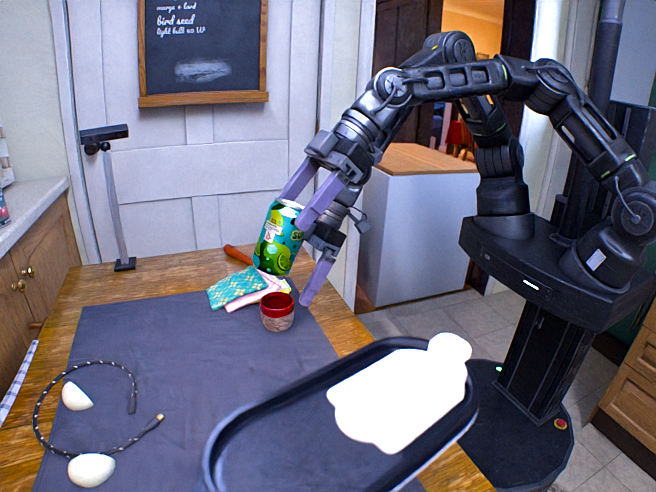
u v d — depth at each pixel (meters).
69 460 0.403
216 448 0.216
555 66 0.580
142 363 0.613
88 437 0.445
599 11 1.594
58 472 0.384
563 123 0.627
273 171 1.423
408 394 0.273
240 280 0.844
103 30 0.990
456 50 0.678
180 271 0.930
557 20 1.605
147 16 1.015
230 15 1.118
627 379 1.079
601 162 0.582
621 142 0.567
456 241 2.101
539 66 0.585
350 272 1.736
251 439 0.229
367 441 0.233
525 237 0.838
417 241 1.988
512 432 1.014
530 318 1.054
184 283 0.879
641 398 1.017
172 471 0.425
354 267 1.742
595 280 0.619
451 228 2.045
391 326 1.926
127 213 1.276
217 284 0.860
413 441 0.234
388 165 1.881
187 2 1.046
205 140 1.278
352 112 0.562
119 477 0.398
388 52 3.170
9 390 0.540
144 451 0.446
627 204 0.547
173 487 0.402
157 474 0.416
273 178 1.435
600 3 1.577
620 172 0.556
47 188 0.964
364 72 1.369
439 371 0.297
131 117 1.149
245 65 1.211
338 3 1.234
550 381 0.989
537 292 0.708
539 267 0.706
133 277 0.884
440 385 0.282
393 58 3.092
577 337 0.896
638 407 1.025
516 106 1.785
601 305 0.602
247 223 1.479
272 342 0.705
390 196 1.807
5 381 0.591
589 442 1.185
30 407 0.469
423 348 0.321
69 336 0.646
